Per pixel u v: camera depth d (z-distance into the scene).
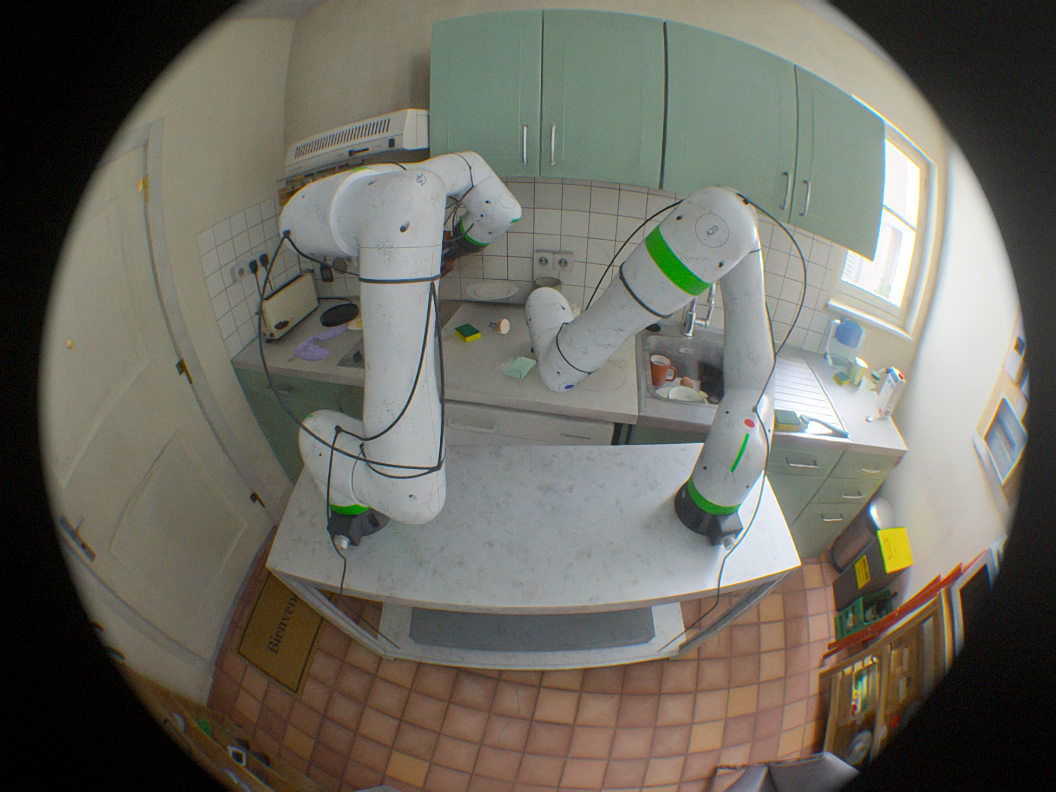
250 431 1.393
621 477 0.834
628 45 0.582
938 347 0.875
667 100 0.676
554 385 0.771
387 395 0.452
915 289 0.977
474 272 1.454
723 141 0.708
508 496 0.793
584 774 0.781
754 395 0.664
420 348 0.448
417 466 0.491
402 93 0.989
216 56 0.342
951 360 0.762
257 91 0.749
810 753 0.524
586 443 1.097
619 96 0.700
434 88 0.742
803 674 0.941
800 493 1.093
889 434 0.903
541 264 1.360
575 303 1.426
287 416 1.374
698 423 0.971
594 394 1.058
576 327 0.680
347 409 1.248
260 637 1.069
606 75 0.664
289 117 1.026
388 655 1.069
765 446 0.578
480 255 1.403
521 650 1.113
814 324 1.248
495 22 0.577
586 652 1.119
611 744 0.891
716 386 1.373
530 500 0.785
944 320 0.796
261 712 0.742
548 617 1.148
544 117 0.778
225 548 1.163
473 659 1.090
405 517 0.533
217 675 0.784
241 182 0.976
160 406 0.820
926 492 0.890
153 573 0.648
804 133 0.592
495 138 0.837
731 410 0.648
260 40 0.504
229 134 0.755
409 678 1.105
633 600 0.602
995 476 0.327
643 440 1.073
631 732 0.927
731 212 0.399
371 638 0.995
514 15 0.555
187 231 0.781
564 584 0.634
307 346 1.215
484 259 1.411
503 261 1.404
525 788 0.729
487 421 1.117
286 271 1.471
